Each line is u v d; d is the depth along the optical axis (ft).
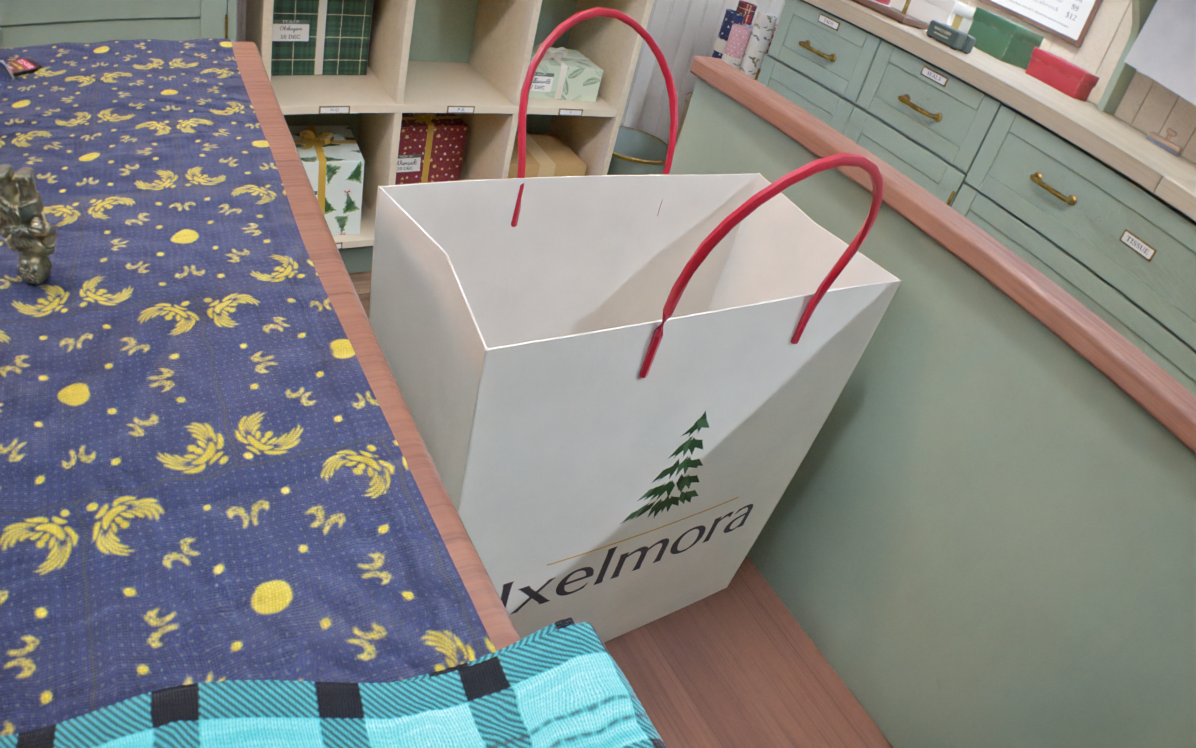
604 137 6.345
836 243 1.390
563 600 1.393
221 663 0.421
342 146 5.465
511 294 1.407
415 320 1.117
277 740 0.350
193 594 0.451
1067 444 1.184
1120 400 1.090
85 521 0.465
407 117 6.106
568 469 1.100
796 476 1.802
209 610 0.446
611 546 1.340
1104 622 1.142
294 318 0.704
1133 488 1.082
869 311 1.316
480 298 1.369
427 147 6.190
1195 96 4.344
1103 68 5.383
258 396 0.610
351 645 0.458
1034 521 1.256
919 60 4.947
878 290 1.285
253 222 0.820
